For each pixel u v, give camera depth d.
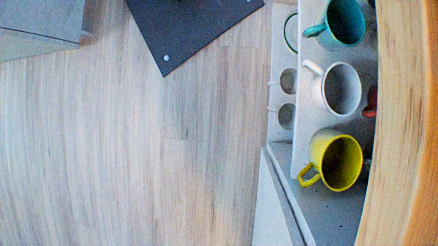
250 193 0.985
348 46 0.347
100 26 0.981
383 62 0.081
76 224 1.110
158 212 1.038
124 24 0.968
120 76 0.993
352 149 0.386
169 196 1.024
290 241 0.299
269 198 0.547
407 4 0.058
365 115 0.388
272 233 0.452
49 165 1.093
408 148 0.062
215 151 0.982
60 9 0.721
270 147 0.757
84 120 1.035
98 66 1.001
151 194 1.032
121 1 0.959
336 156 0.449
